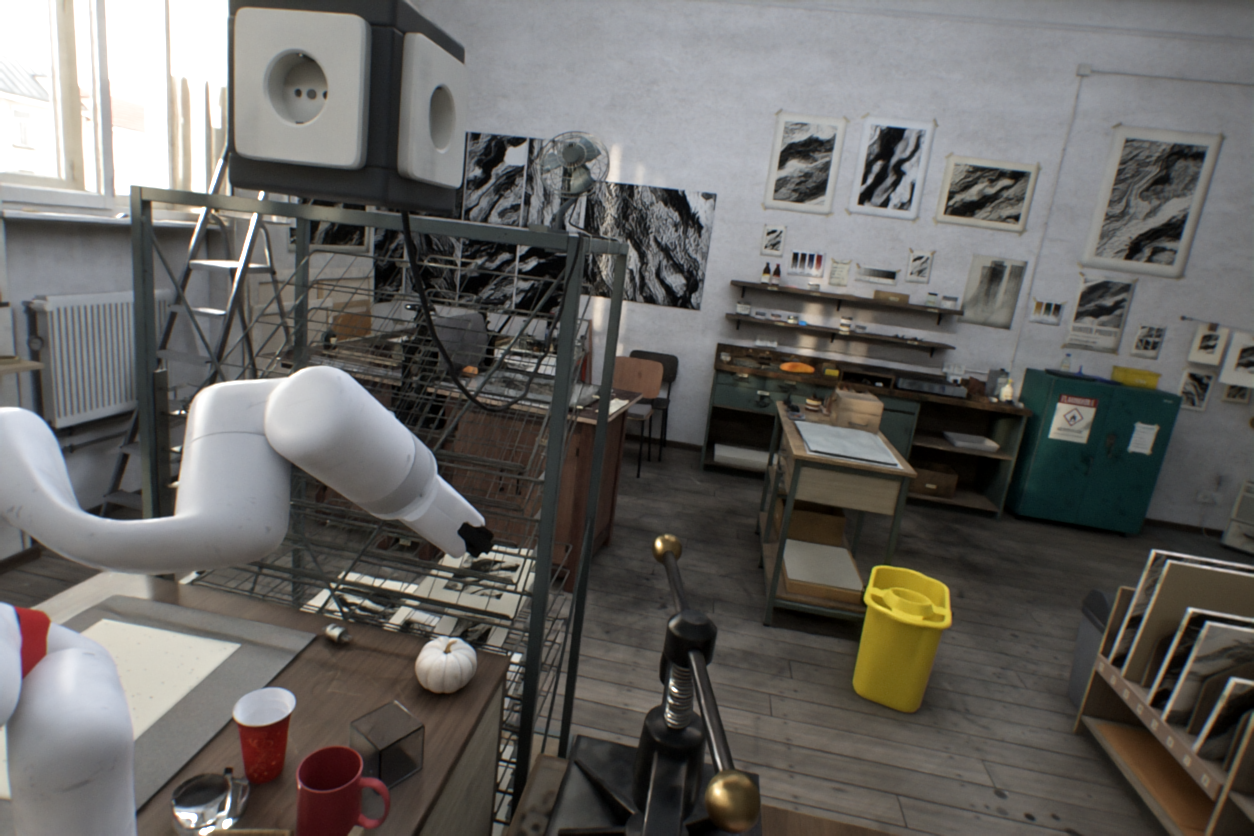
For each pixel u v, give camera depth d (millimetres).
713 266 5704
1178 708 2224
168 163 3773
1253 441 5248
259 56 388
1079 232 5165
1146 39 4832
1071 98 4991
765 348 5768
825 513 4189
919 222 5352
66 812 627
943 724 2673
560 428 1271
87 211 3197
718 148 5503
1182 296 5130
